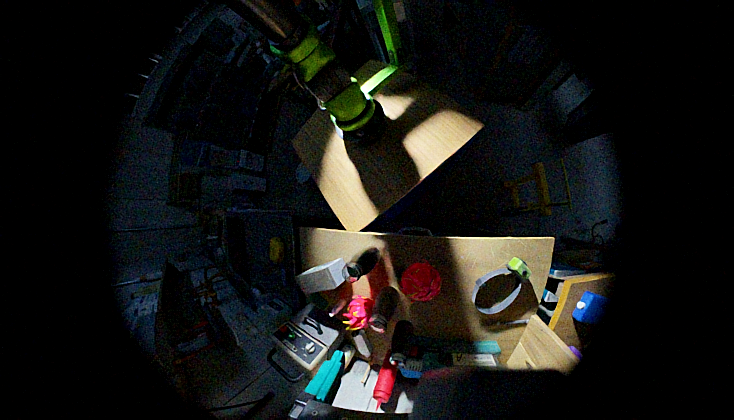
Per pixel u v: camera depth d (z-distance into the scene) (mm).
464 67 845
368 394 245
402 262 341
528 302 191
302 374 222
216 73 989
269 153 2036
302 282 363
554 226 600
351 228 428
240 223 985
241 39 1008
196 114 972
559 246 564
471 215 949
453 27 702
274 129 1993
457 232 820
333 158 454
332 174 455
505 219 822
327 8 613
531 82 414
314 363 237
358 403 213
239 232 974
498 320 224
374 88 304
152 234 655
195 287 553
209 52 739
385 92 374
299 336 310
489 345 208
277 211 1442
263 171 2100
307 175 1342
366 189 407
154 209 688
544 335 115
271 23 61
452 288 287
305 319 363
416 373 266
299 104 1131
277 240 481
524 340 165
